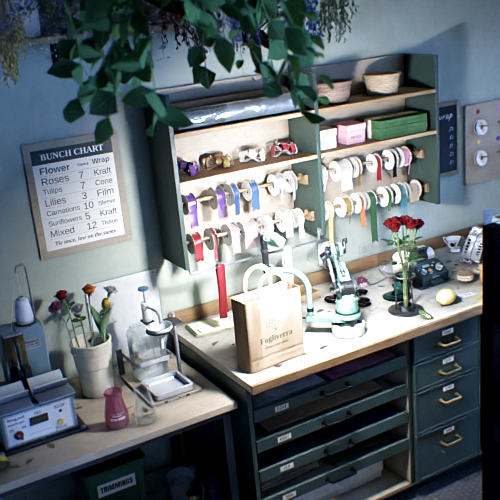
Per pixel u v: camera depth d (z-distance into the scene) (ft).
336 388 11.174
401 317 11.894
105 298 10.574
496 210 15.283
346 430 11.670
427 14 13.382
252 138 12.191
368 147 12.397
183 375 11.128
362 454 12.047
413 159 13.655
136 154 11.357
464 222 14.928
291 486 11.430
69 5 4.352
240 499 11.433
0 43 8.316
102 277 11.527
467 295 12.477
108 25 4.151
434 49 13.628
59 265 11.161
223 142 11.957
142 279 11.833
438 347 11.927
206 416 10.376
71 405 10.102
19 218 10.729
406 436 12.211
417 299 12.499
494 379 7.260
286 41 4.091
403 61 13.297
